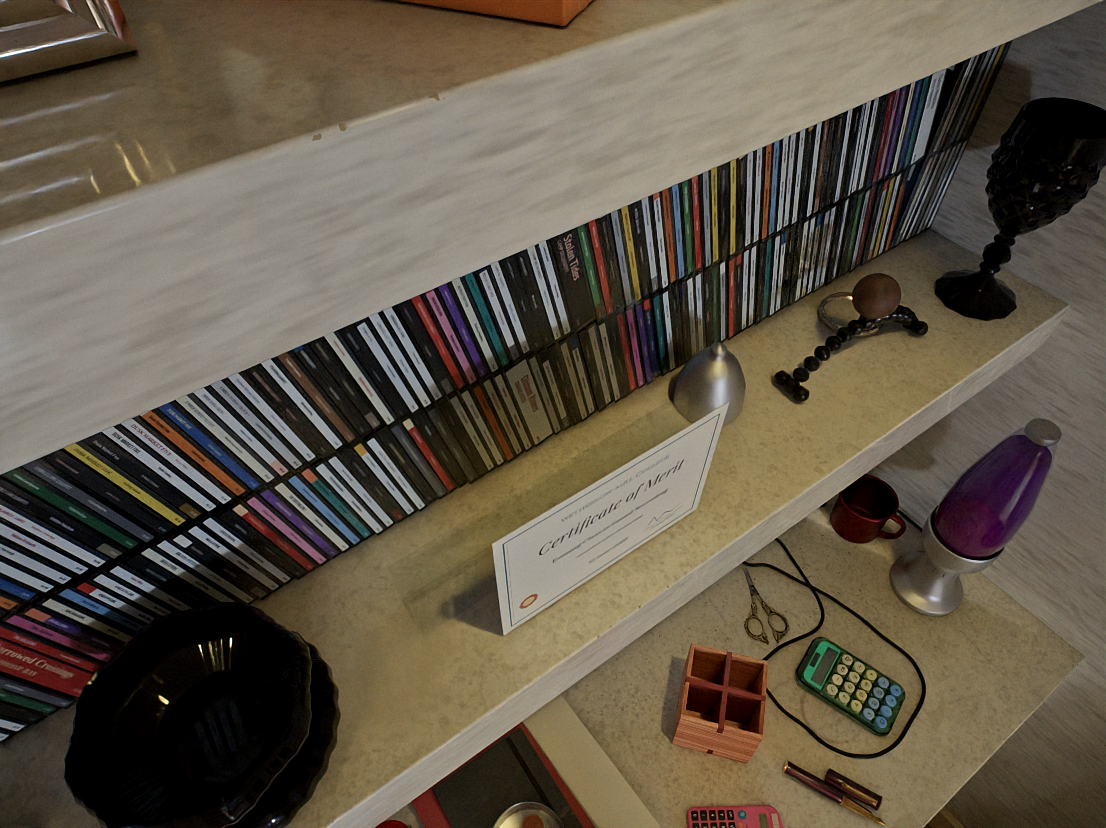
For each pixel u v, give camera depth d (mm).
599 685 1007
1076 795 1159
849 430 703
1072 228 782
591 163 250
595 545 554
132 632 529
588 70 225
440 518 644
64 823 487
